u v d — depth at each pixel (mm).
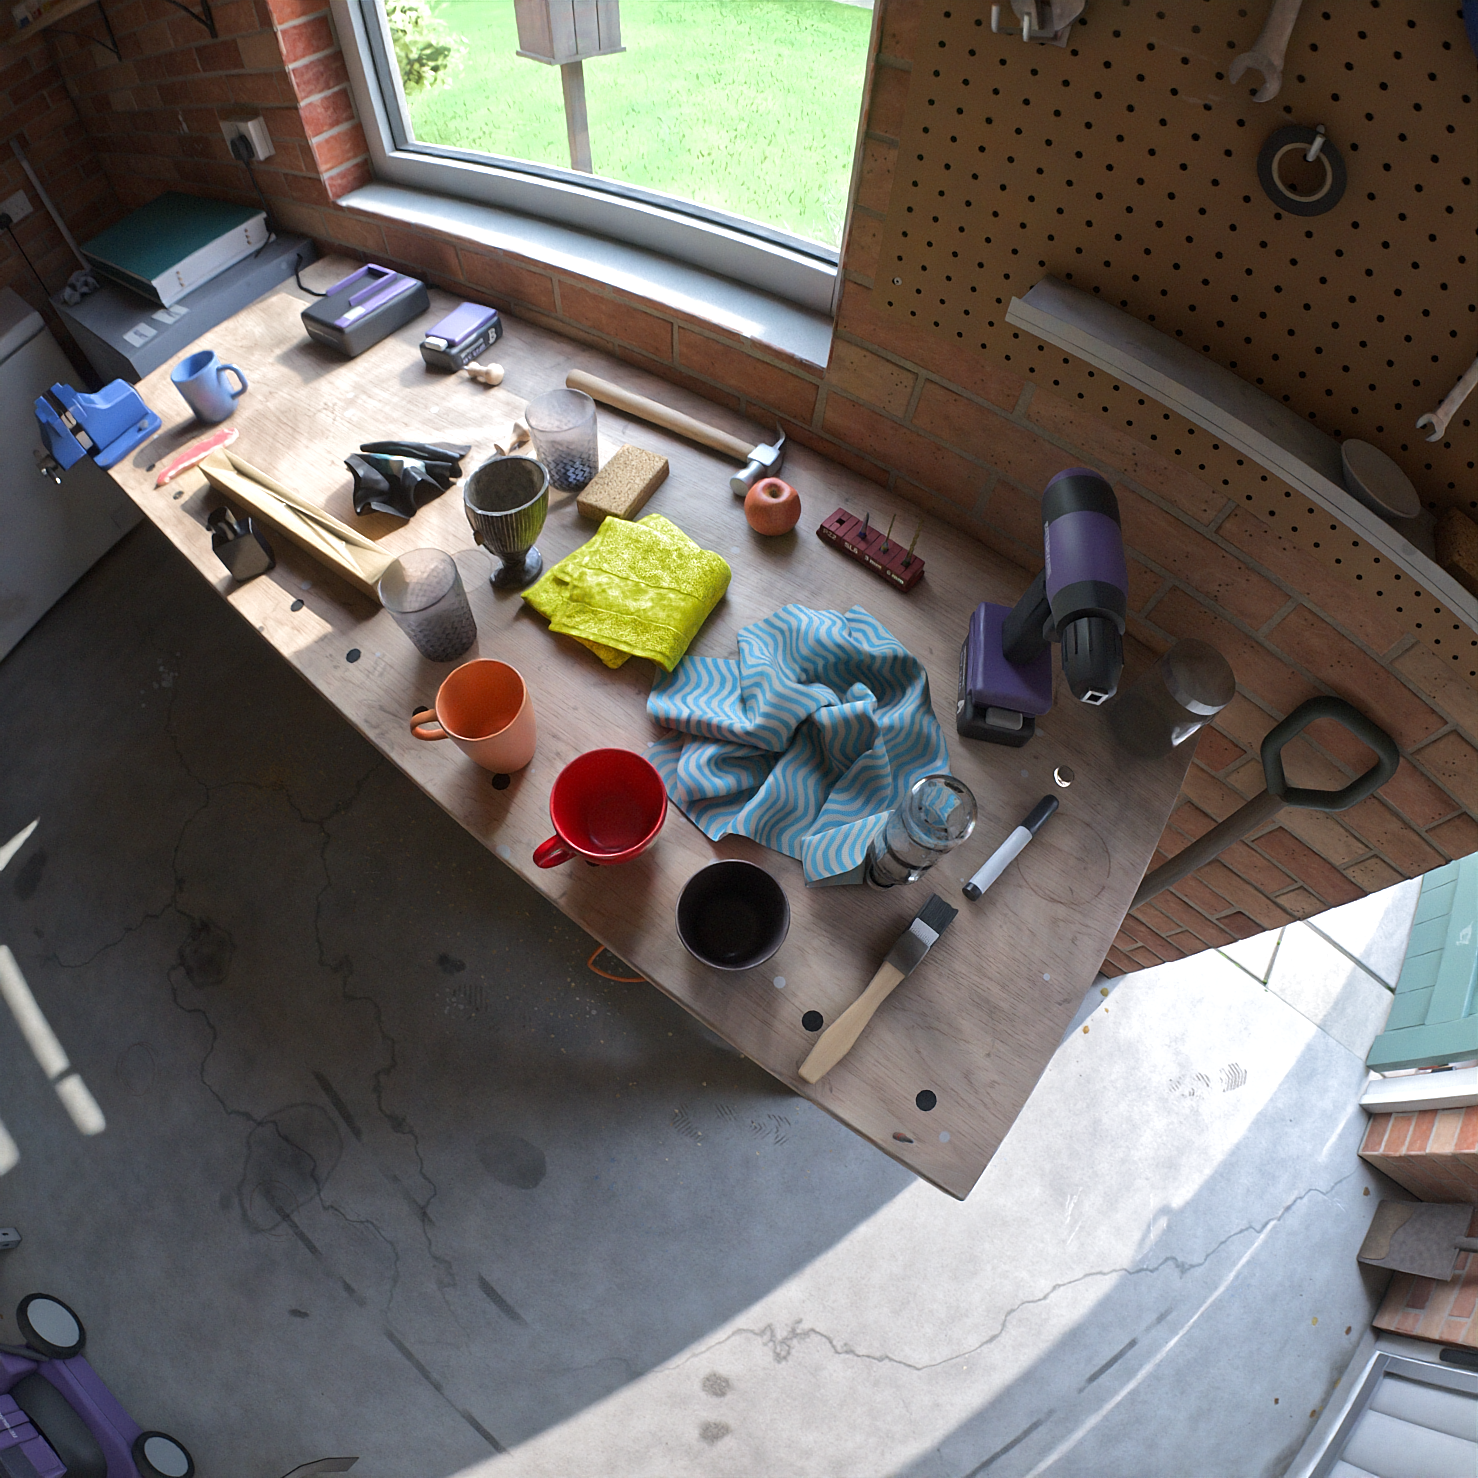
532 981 1424
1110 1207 1204
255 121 910
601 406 904
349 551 741
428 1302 1128
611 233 903
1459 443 345
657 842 647
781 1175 1261
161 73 930
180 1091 1278
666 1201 1238
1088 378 545
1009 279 521
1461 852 582
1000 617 669
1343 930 1442
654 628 704
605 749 614
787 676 716
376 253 1092
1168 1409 983
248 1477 893
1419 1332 838
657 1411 1047
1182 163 355
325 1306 1105
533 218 948
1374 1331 977
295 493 786
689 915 587
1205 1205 1186
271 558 777
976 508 781
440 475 821
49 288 1590
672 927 614
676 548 742
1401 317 321
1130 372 433
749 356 815
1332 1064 1297
